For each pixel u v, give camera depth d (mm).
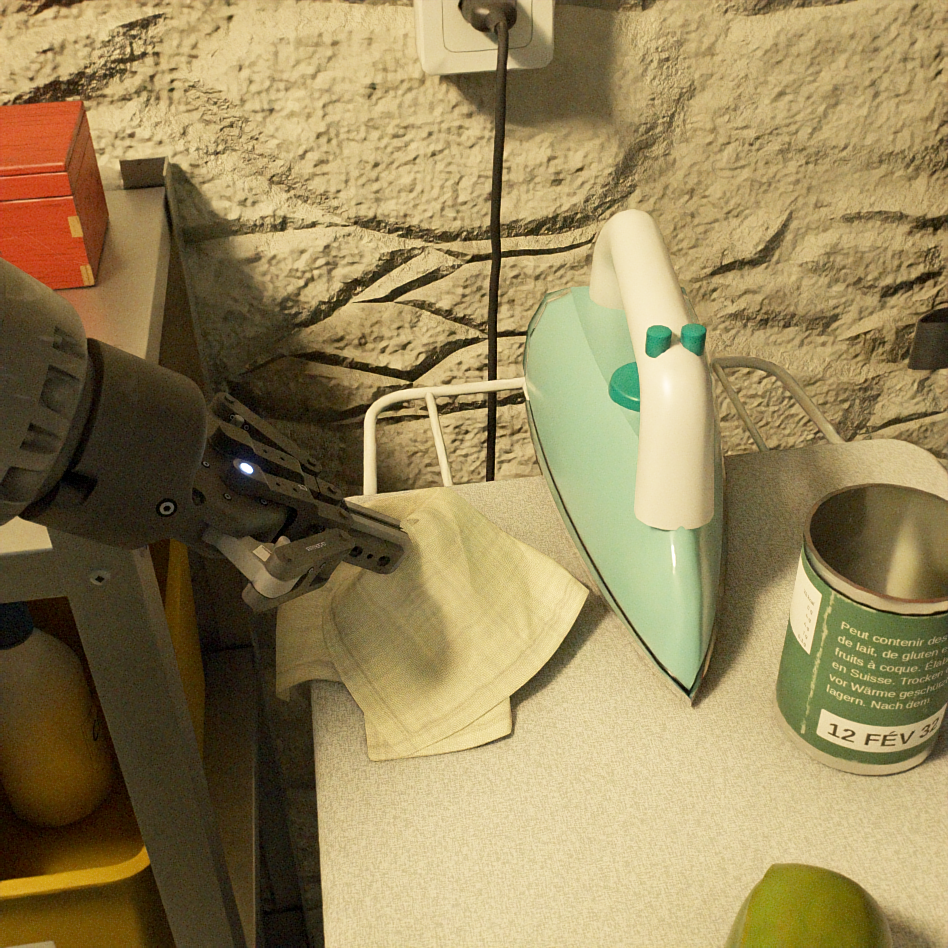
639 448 570
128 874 686
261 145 854
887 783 530
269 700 1193
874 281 1001
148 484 456
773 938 409
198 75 819
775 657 591
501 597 584
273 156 860
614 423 625
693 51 860
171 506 464
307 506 516
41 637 903
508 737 555
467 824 518
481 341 979
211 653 1126
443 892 492
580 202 918
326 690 581
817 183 938
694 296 983
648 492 566
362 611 579
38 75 803
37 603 1027
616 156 899
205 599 1101
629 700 571
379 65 833
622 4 832
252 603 477
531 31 786
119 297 725
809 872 431
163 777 640
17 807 961
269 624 1132
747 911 425
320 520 524
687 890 490
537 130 878
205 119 837
